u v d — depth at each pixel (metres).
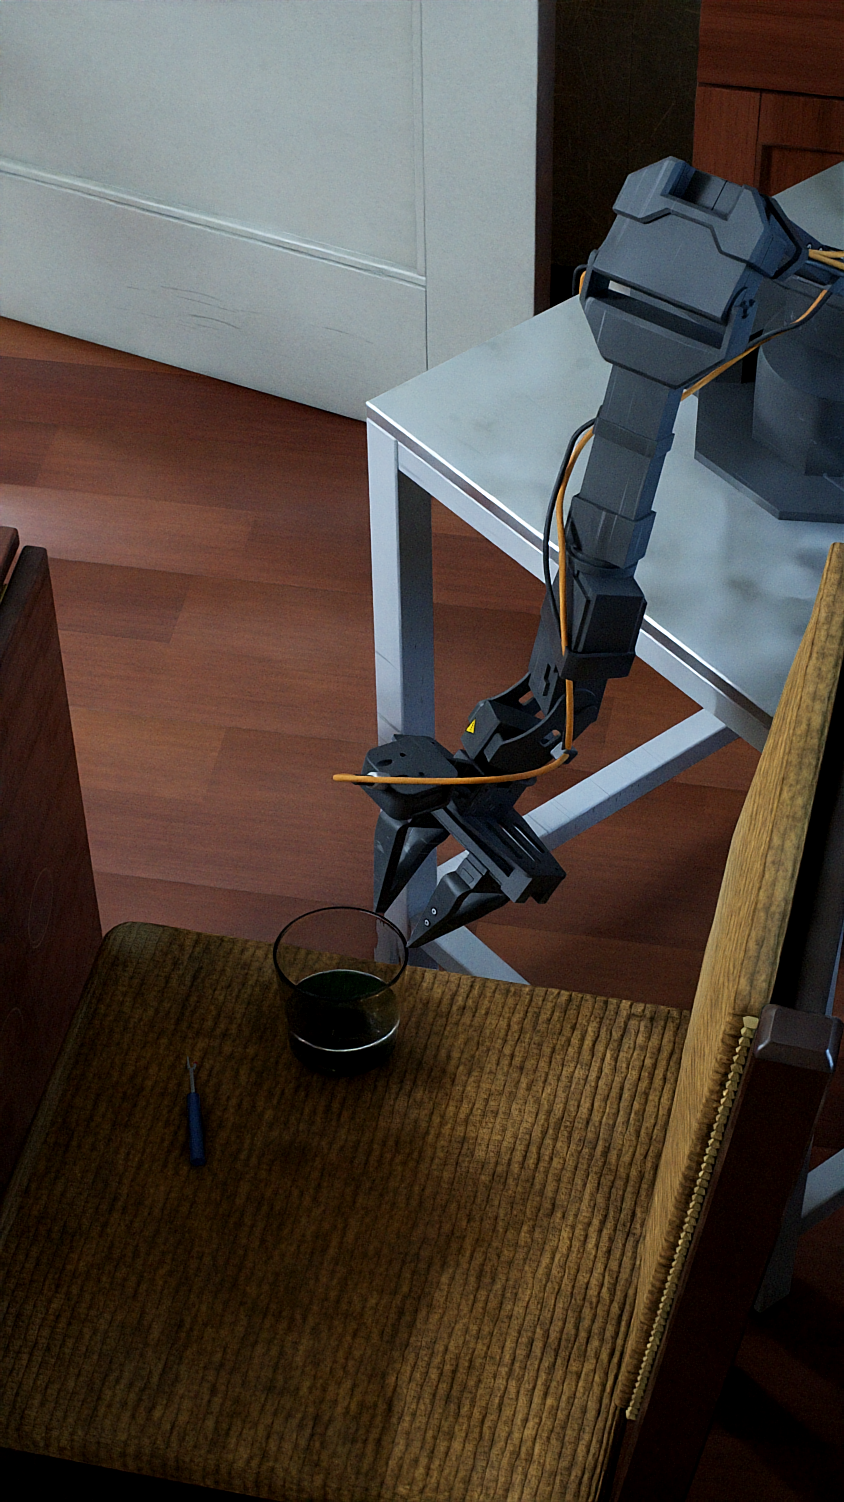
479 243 3.103
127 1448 2.002
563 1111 2.165
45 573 2.204
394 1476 1.982
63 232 3.353
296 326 3.301
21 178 3.323
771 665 2.124
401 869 2.159
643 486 1.977
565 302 2.389
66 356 3.456
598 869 2.939
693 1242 1.696
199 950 2.279
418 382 2.328
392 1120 2.168
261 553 3.236
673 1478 1.875
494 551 3.232
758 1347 2.581
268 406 3.392
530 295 3.123
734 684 2.113
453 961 2.704
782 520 2.221
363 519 3.268
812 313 2.100
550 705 2.053
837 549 1.804
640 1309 1.845
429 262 3.151
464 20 2.910
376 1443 1.999
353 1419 2.011
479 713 2.084
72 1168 2.147
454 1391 2.022
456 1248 2.095
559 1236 2.099
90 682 3.115
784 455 2.246
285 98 3.096
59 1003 2.414
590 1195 2.120
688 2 3.167
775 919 1.619
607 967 2.860
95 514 3.281
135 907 2.917
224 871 2.946
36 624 2.199
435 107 3.002
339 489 3.300
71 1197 2.131
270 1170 2.143
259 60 3.075
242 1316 2.065
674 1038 2.218
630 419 1.964
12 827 2.211
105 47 3.152
